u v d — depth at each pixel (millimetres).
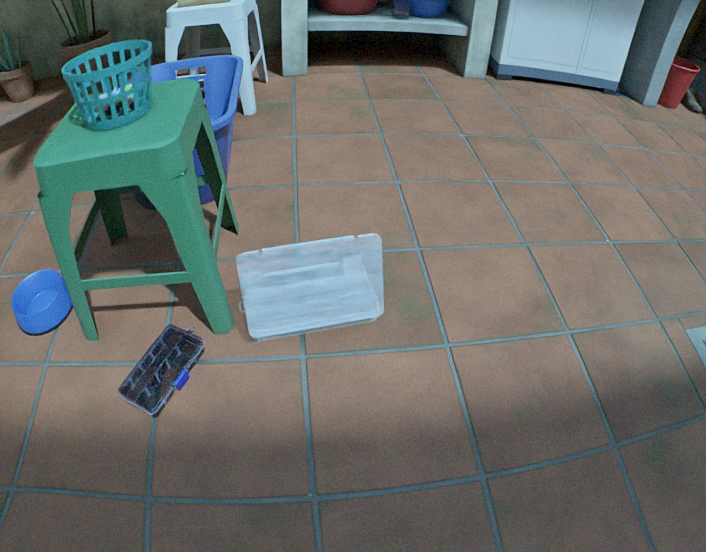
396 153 1501
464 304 1058
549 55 1983
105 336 938
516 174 1462
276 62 2080
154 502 700
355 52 2214
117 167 680
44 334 924
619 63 2015
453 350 968
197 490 726
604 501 726
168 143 681
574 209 1351
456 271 1131
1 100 1921
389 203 1307
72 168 661
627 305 1079
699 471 752
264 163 1428
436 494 750
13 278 1039
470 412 867
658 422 840
